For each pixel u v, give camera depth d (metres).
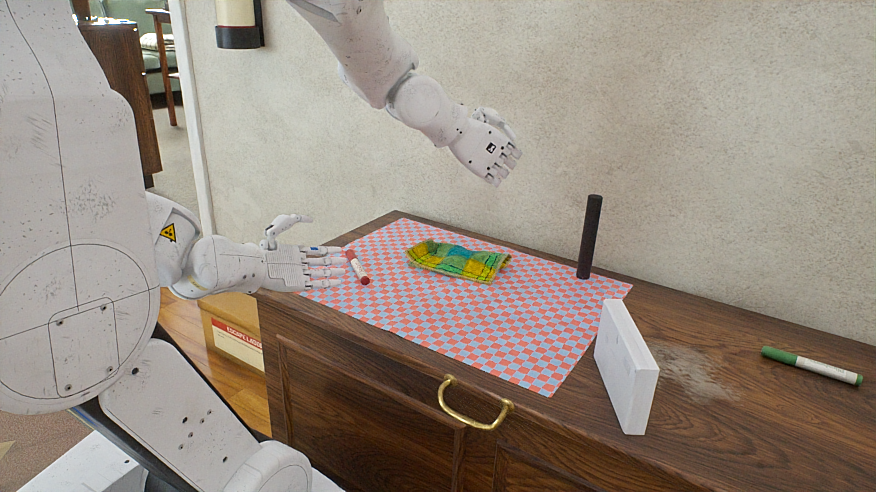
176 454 0.619
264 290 1.015
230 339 1.633
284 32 1.439
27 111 0.384
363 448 1.039
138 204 0.472
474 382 0.804
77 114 0.413
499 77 1.158
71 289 0.440
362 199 1.484
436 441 0.921
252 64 1.541
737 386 0.814
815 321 0.987
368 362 0.949
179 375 0.597
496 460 0.852
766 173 0.952
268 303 1.010
